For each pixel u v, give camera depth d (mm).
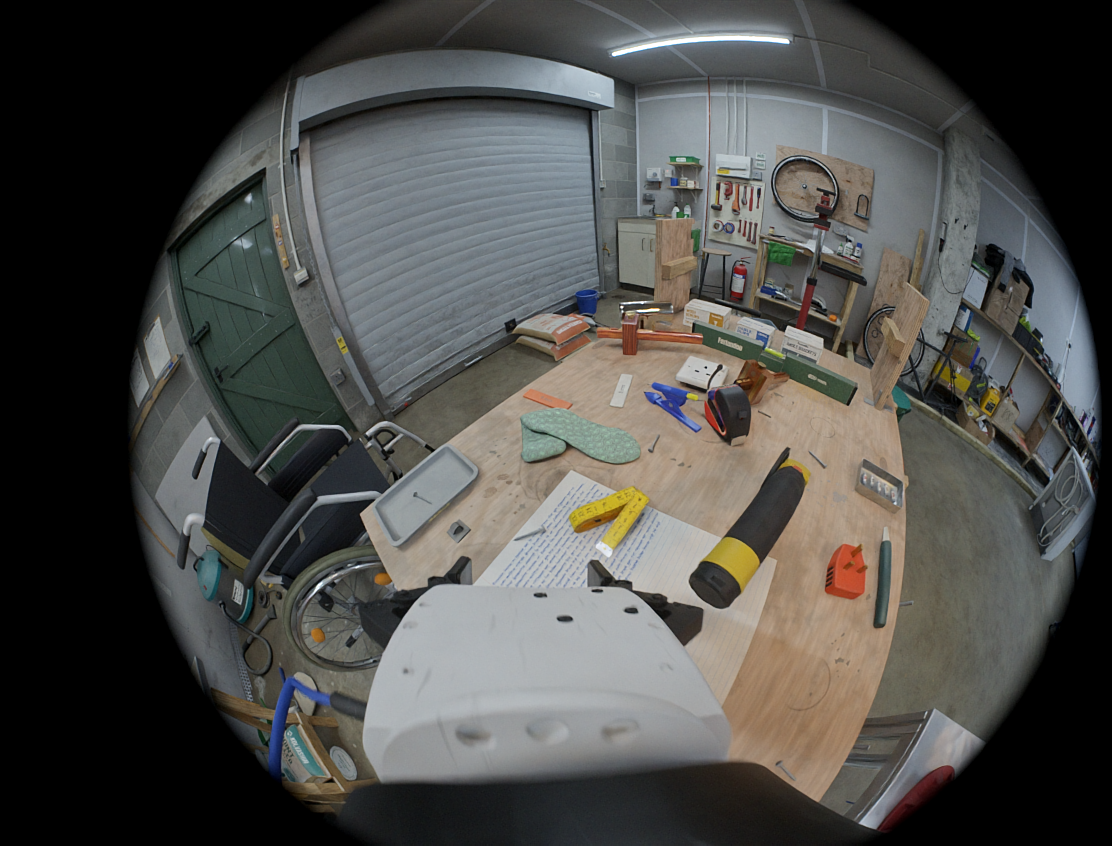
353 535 580
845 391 494
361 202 965
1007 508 804
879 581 245
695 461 421
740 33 527
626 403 520
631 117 2122
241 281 568
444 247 1592
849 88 680
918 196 1053
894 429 450
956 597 631
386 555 305
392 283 1418
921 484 1188
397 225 1245
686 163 2157
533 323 2217
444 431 1656
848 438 440
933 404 1615
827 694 172
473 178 1464
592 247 2714
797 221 2085
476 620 77
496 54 698
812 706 167
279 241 641
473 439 465
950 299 1224
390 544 318
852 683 170
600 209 2486
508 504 375
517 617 83
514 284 2212
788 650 222
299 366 1193
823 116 1147
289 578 379
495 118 1256
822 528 324
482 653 58
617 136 2177
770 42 536
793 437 448
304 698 361
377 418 1746
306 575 406
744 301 2999
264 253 643
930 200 976
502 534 342
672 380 568
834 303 2335
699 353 644
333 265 1030
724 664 223
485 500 379
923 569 826
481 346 2220
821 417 482
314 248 846
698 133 1997
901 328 418
